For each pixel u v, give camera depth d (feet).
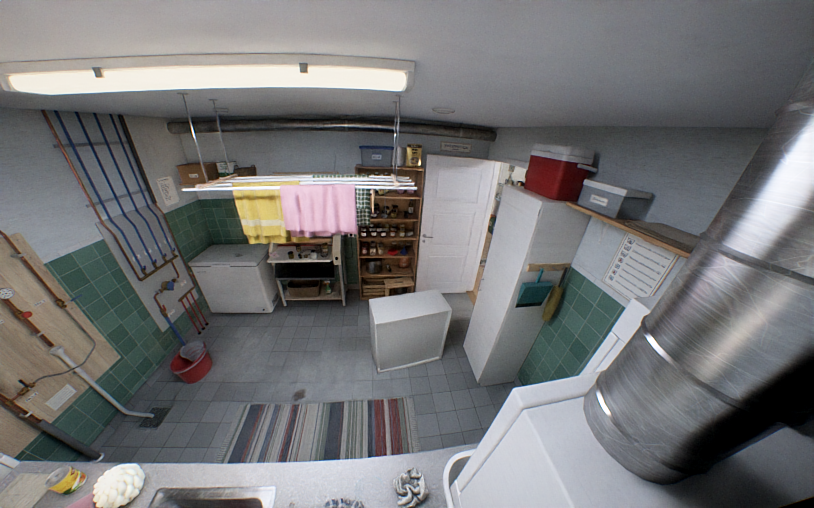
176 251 7.487
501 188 19.561
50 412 3.781
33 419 3.438
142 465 2.680
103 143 4.925
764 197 0.413
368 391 7.054
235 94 3.520
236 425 5.670
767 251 0.404
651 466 0.653
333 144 8.491
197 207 8.578
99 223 4.936
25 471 2.343
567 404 0.954
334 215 4.319
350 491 2.794
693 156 2.793
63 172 4.166
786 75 1.031
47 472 2.388
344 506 2.517
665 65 1.268
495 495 1.115
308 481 2.844
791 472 0.660
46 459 3.643
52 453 3.749
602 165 4.310
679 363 0.566
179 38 1.349
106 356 4.998
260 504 2.730
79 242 4.526
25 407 3.420
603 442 0.786
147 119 6.131
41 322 3.771
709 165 2.621
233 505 2.678
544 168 4.736
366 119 8.216
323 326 9.412
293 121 7.485
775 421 0.429
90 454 4.279
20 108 3.391
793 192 0.365
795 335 0.373
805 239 0.351
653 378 0.634
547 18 1.029
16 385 3.332
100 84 1.612
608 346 2.376
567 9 0.928
